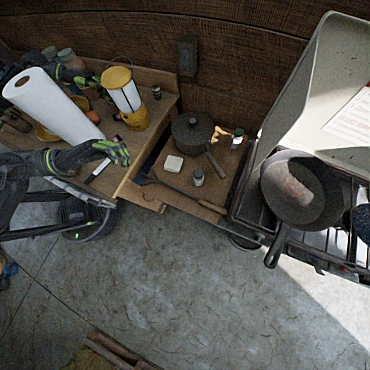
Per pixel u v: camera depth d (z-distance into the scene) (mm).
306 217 380
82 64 662
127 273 1135
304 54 264
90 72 430
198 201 482
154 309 1036
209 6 321
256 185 477
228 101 570
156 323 1001
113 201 478
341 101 317
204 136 487
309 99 350
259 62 396
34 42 649
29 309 1039
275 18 292
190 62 442
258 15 300
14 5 475
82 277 1130
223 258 1148
